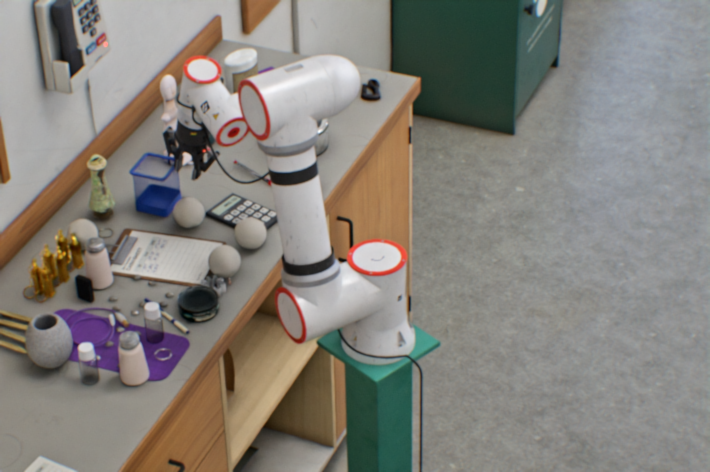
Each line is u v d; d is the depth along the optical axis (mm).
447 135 5664
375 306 3317
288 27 4852
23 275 3670
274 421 4371
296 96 3085
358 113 4117
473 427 4532
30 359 3444
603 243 5146
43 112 3731
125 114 4044
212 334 3477
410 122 4292
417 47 5612
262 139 3123
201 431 3518
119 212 3839
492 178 5451
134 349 3314
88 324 3522
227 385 3938
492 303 4945
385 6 5535
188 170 3959
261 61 4337
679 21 6182
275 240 3723
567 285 4994
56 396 3350
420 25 5557
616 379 4655
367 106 4140
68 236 3703
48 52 3639
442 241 5197
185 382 3363
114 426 3271
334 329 3305
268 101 3065
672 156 5496
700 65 5933
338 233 3997
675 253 5089
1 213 3667
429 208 5338
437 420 4562
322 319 3261
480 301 4956
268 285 3628
